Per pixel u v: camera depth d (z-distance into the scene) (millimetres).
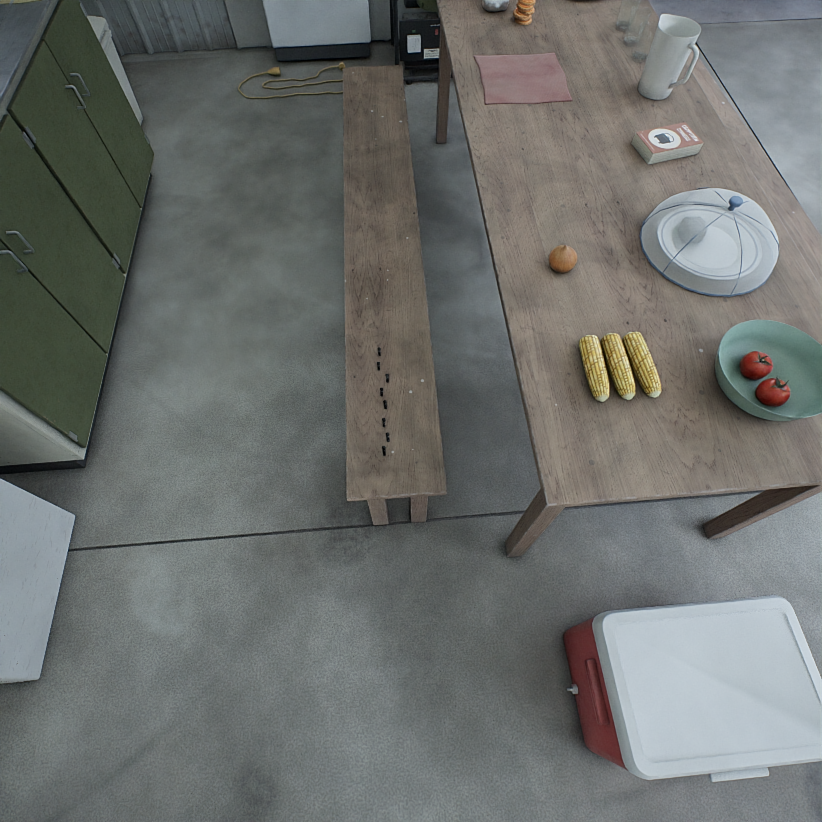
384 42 3300
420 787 1467
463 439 1980
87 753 1509
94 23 2467
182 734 1531
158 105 2999
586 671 1358
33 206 1642
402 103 2245
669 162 1596
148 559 1773
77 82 1944
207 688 1588
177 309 2286
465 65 1852
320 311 2276
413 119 2919
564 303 1337
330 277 2368
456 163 2738
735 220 1298
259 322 2250
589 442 1151
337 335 2214
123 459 1949
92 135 2022
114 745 1518
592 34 1946
